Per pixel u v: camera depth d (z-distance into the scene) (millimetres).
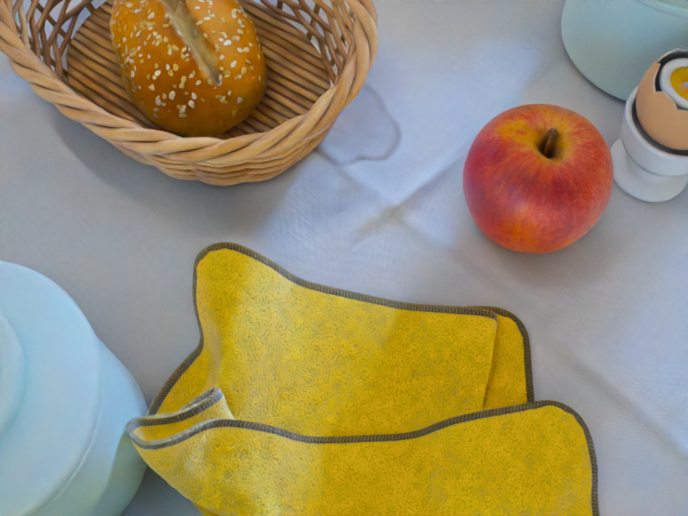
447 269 381
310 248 389
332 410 352
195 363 360
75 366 266
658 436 340
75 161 419
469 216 394
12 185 414
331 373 359
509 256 383
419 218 394
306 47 434
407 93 429
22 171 418
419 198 398
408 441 341
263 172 385
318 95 419
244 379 343
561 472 323
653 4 346
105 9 455
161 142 344
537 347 362
